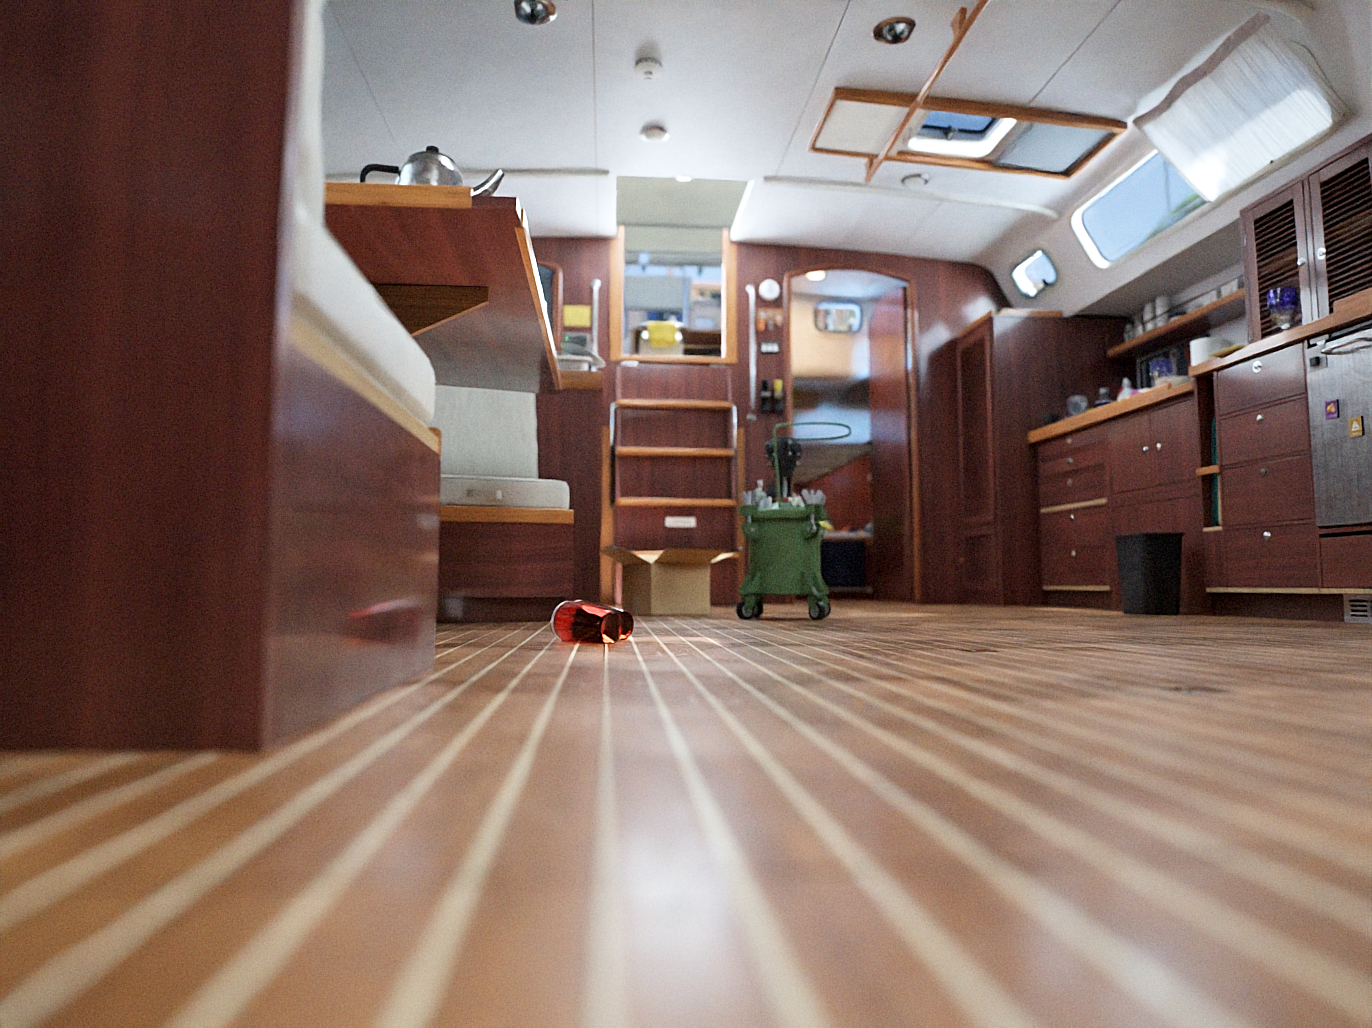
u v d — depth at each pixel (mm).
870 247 4912
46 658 608
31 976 262
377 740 670
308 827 430
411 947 289
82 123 641
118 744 608
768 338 4878
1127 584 3264
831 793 504
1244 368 2895
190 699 615
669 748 642
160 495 624
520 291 1741
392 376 1003
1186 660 1345
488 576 2613
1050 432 4240
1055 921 311
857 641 1803
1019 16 2884
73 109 641
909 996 255
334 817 449
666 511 4510
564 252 4815
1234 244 3599
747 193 4349
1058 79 3218
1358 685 1005
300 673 695
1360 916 309
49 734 604
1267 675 1122
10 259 628
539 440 3332
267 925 306
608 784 527
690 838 416
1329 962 272
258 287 642
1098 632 2096
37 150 636
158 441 627
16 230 630
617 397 4689
